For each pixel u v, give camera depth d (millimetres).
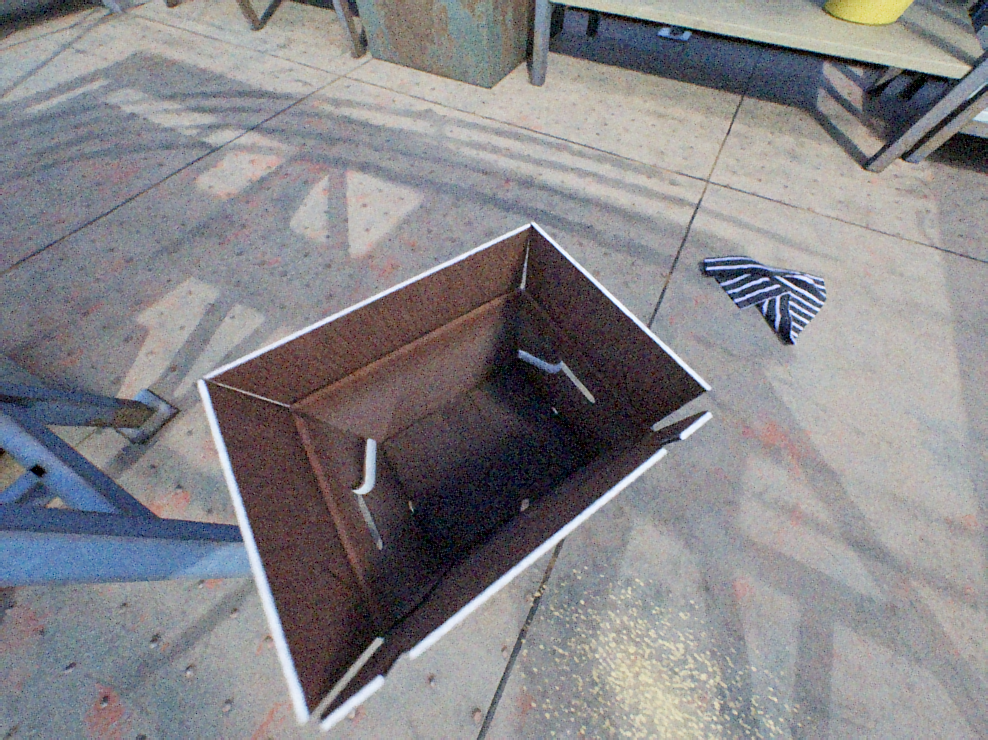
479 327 385
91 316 622
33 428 310
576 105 1015
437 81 1085
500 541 292
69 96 1022
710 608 413
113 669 382
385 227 745
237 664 385
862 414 538
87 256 696
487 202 790
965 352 596
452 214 768
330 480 285
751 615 410
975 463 501
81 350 586
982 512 468
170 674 380
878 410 541
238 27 1292
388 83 1076
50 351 585
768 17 788
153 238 723
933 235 745
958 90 688
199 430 518
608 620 406
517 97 1037
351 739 356
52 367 570
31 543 198
